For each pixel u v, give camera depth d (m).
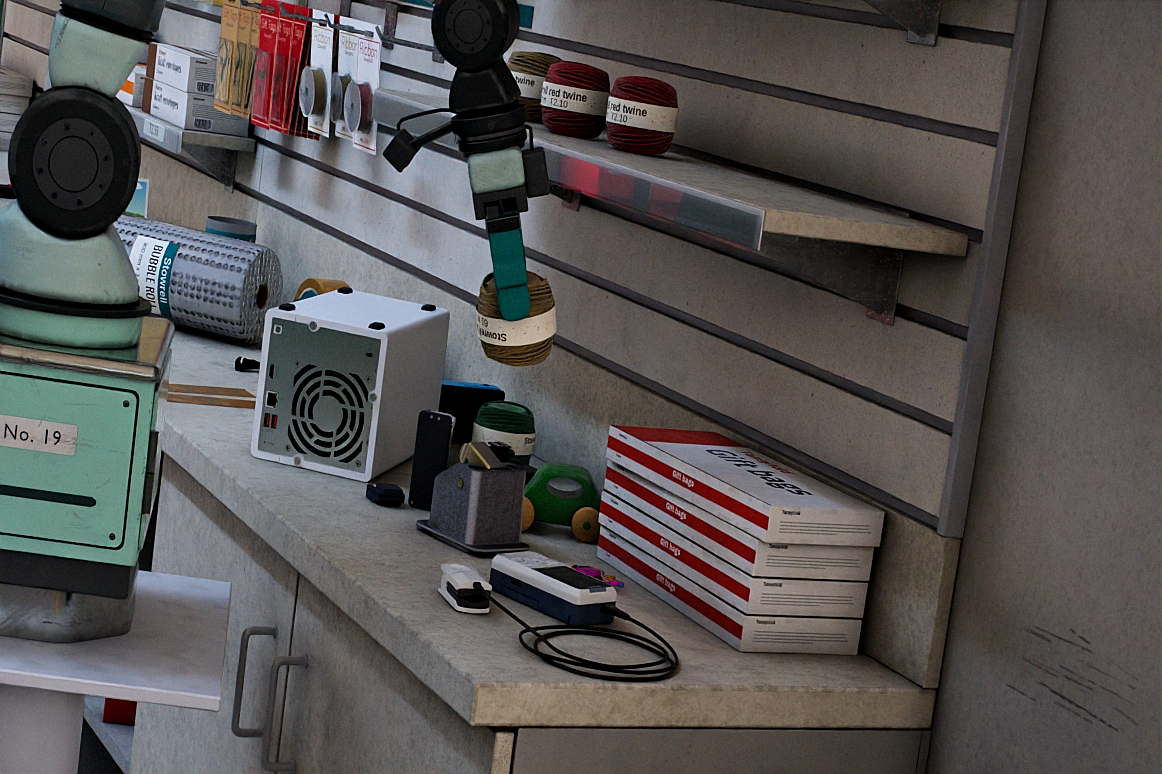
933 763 2.068
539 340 2.085
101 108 2.011
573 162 2.246
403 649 1.985
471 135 2.053
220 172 3.844
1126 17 1.891
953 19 2.071
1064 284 1.942
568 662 1.931
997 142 2.000
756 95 2.367
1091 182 1.919
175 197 4.123
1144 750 1.824
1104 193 1.903
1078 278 1.927
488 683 1.858
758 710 1.981
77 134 2.009
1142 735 1.827
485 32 2.020
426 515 2.385
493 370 2.895
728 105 2.416
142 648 2.099
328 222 3.437
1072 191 1.940
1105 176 1.903
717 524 2.124
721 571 2.112
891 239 1.991
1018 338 1.993
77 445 2.010
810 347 2.251
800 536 2.070
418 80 3.171
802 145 2.284
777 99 2.330
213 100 3.719
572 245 2.719
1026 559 1.967
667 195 2.076
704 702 1.954
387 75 3.262
